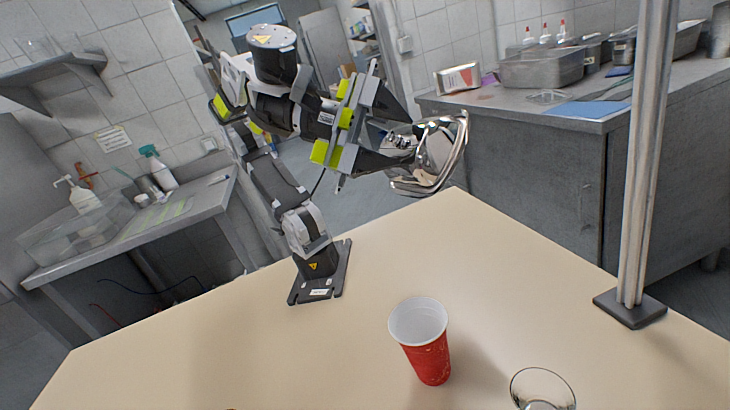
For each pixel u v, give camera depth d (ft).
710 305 4.043
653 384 1.202
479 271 1.986
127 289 5.496
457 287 1.928
